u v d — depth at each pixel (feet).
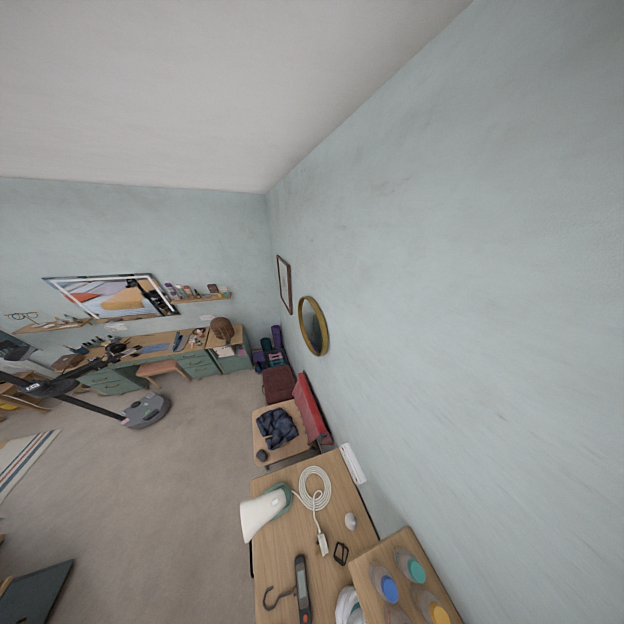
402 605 1.093
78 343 5.752
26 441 4.936
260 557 1.918
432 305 0.794
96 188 3.487
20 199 3.314
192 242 4.630
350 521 2.115
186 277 5.234
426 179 0.699
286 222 2.954
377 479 1.779
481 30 0.479
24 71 0.762
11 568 3.177
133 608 2.880
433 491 1.054
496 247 0.548
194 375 6.498
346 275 1.460
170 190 3.810
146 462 4.590
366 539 2.044
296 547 1.982
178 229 4.344
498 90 0.475
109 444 4.929
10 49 0.661
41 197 3.369
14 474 4.308
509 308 0.551
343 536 2.059
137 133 1.308
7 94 0.914
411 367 0.999
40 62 0.714
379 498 1.838
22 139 1.472
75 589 3.014
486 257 0.577
